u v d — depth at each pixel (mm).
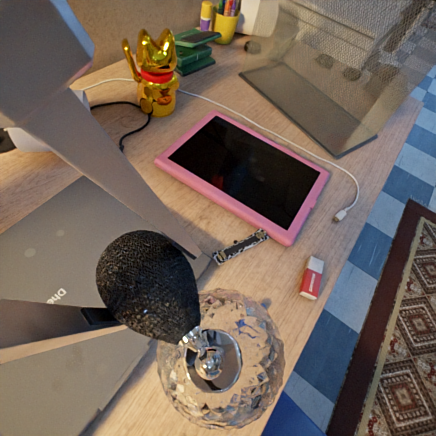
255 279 380
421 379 1074
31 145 392
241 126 525
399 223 1495
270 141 515
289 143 547
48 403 255
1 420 244
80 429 249
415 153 1865
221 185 438
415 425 986
